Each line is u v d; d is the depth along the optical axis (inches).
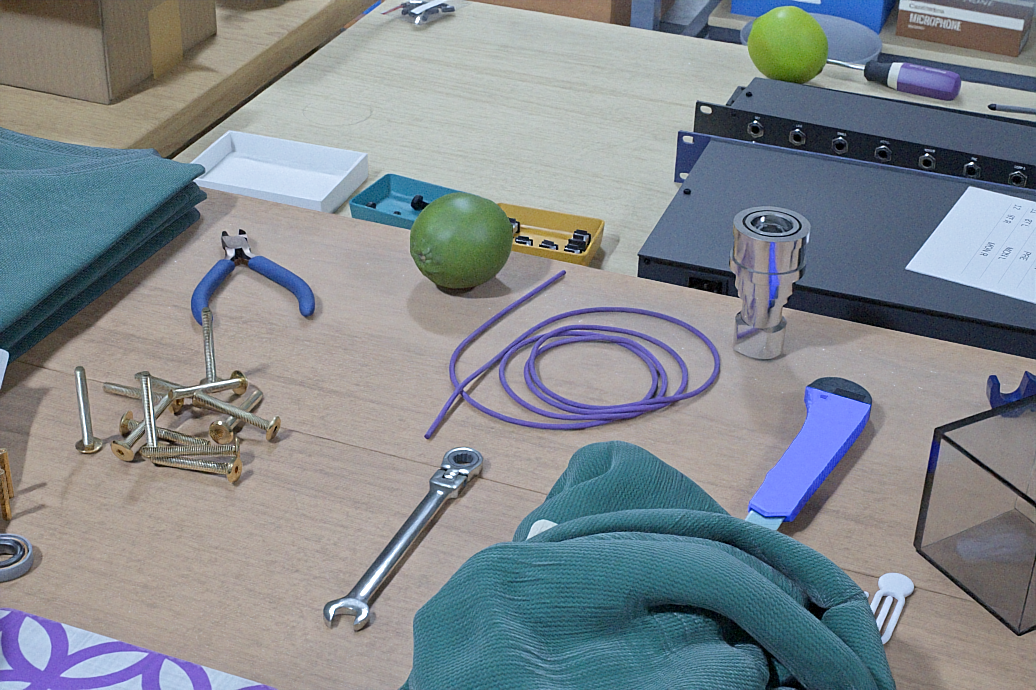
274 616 33.28
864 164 51.26
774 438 38.92
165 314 42.95
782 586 30.36
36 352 41.27
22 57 55.99
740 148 52.13
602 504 31.71
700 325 43.13
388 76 60.39
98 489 36.64
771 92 55.89
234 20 62.47
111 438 38.27
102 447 37.97
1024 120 57.12
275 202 48.36
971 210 48.83
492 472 37.53
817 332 42.98
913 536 35.94
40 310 40.95
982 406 40.27
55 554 34.73
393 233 46.94
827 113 54.55
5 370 40.56
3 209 44.52
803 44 58.65
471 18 65.43
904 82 59.89
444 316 43.20
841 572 30.46
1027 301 44.50
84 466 37.34
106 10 54.19
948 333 44.38
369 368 41.03
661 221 47.88
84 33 54.59
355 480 37.15
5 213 44.34
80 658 31.90
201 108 57.01
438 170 54.02
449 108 58.15
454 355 41.28
